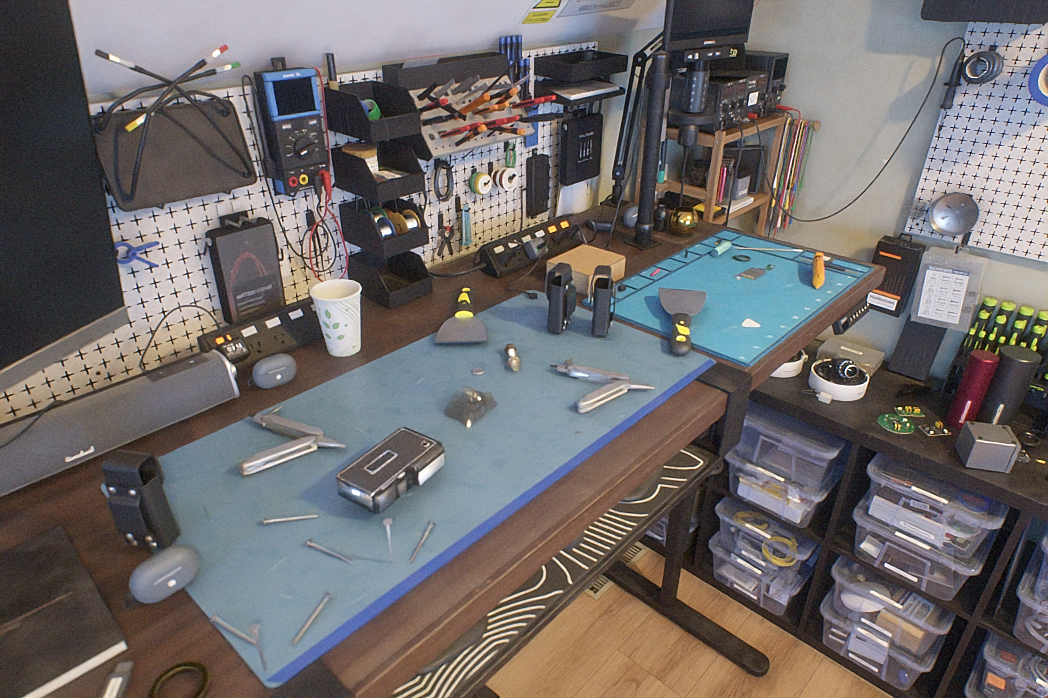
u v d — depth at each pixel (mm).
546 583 881
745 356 1148
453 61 1366
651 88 1412
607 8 1585
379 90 1244
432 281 1411
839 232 1972
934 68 1682
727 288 1380
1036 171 1606
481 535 795
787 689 1953
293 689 628
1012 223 1672
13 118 617
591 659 2028
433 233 1487
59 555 755
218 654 665
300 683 633
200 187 1063
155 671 651
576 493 860
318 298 1085
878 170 1845
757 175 2004
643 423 988
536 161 1613
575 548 932
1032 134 1586
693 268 1467
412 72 1254
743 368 1120
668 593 2111
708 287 1384
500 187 1520
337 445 921
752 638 2094
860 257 1958
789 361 1906
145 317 1125
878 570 1822
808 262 1495
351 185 1234
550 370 1109
